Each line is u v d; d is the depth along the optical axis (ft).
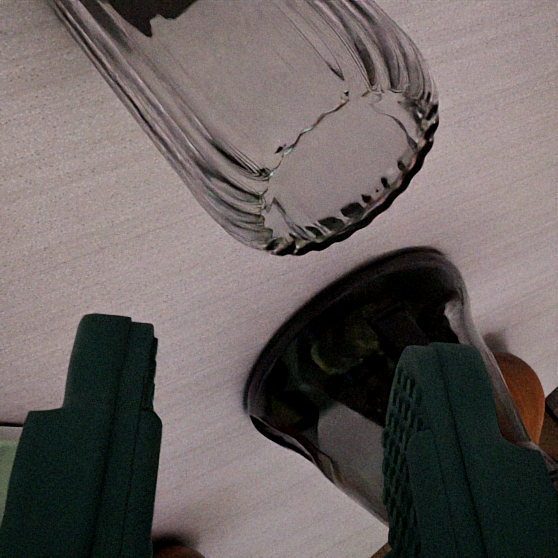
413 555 0.469
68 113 1.104
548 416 12.720
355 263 1.667
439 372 0.500
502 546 0.407
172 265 1.399
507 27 1.435
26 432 0.432
